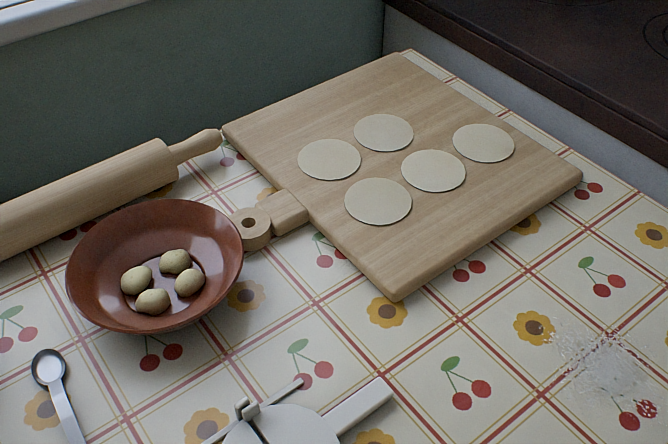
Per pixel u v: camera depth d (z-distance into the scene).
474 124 0.787
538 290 0.632
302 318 0.607
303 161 0.735
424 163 0.733
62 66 0.824
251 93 1.056
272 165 0.733
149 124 0.963
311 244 0.674
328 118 0.797
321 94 0.834
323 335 0.593
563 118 0.911
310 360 0.574
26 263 0.653
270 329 0.598
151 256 0.651
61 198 0.652
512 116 0.836
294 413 0.525
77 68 0.838
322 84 0.851
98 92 0.878
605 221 0.701
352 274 0.645
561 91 0.885
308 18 1.037
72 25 0.800
